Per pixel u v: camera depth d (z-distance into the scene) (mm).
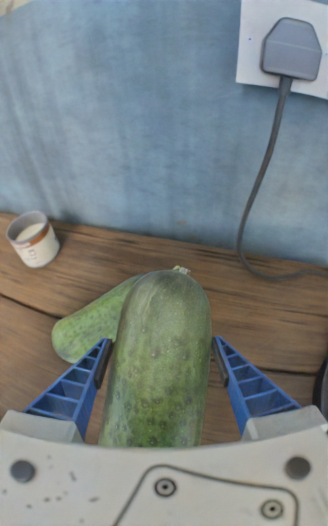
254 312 279
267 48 131
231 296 297
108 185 349
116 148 297
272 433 55
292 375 220
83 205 396
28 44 197
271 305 285
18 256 350
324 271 318
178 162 293
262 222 329
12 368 224
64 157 326
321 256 343
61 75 228
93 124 275
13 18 167
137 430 79
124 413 85
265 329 262
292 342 248
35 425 55
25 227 342
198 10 154
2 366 224
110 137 286
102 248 360
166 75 213
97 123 273
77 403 70
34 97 256
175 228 384
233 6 144
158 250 355
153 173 315
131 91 234
